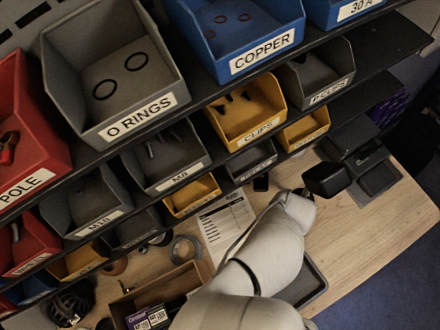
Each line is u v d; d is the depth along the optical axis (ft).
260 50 0.932
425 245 4.954
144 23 1.017
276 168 3.100
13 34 0.851
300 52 1.026
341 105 2.219
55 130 0.926
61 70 0.939
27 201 0.894
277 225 1.167
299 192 2.906
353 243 2.607
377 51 1.691
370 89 2.247
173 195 2.075
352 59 1.452
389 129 4.539
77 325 2.624
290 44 0.994
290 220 1.291
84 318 2.652
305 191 2.482
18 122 1.073
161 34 1.181
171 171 1.506
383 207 2.711
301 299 2.449
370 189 2.693
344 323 4.620
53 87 0.784
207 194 2.035
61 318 2.295
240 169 2.085
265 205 2.926
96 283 2.812
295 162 3.097
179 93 0.902
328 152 2.959
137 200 1.472
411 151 4.862
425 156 4.912
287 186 2.983
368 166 2.656
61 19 0.912
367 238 2.604
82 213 1.475
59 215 1.362
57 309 2.308
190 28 0.893
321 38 1.021
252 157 2.116
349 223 2.701
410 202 2.681
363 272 2.470
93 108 1.021
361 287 4.850
